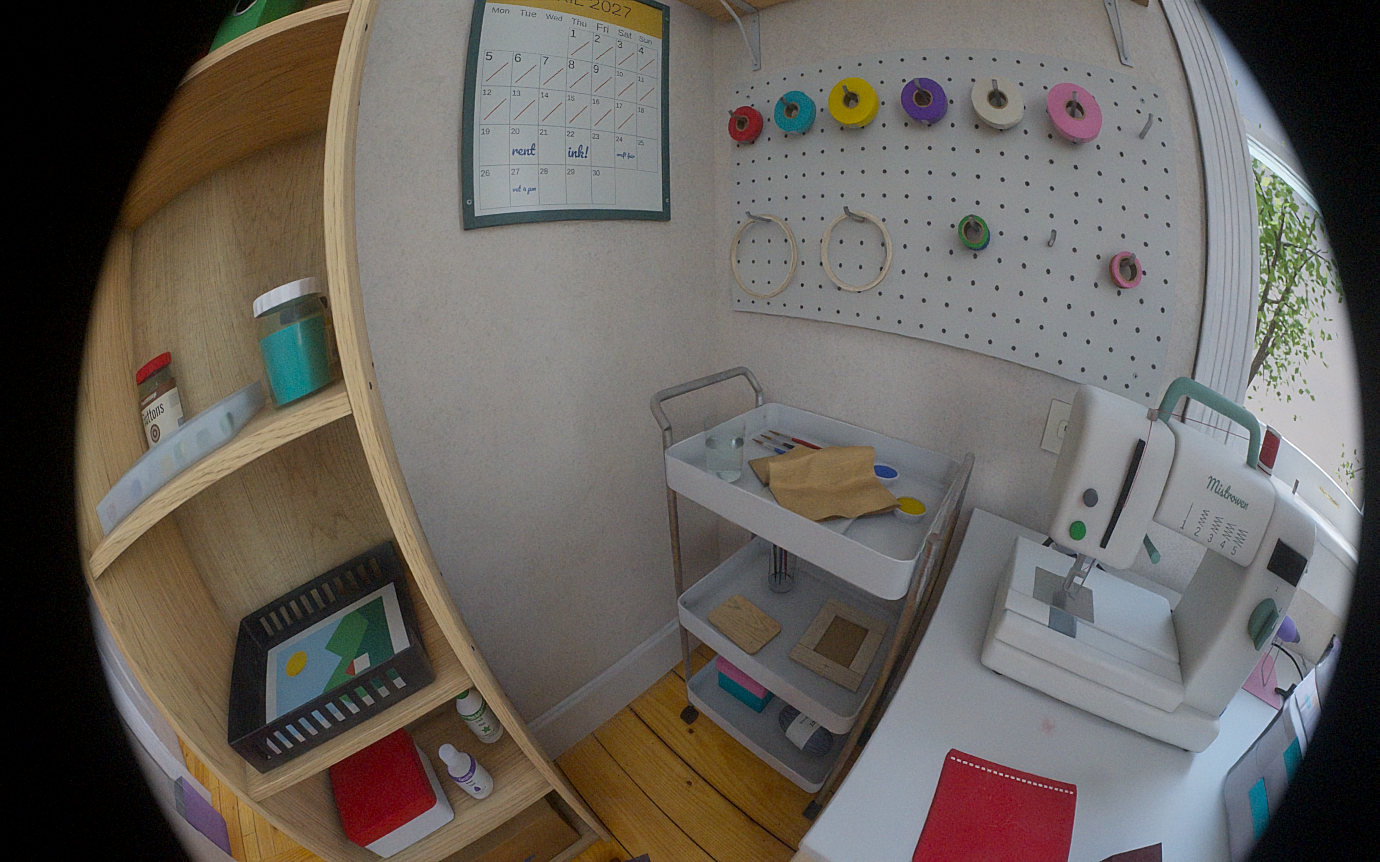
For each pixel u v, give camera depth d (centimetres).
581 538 80.8
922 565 39.7
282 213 21.3
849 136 53.6
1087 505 24.3
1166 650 20.1
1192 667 15.6
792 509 55.8
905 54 39.8
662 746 95.3
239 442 14.1
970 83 35.8
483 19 29.8
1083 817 15.7
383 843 28.3
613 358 74.6
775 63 56.6
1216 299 20.1
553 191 53.3
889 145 50.0
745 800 81.3
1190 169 15.7
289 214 22.3
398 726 28.9
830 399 78.9
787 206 67.4
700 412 98.4
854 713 59.6
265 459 28.4
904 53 39.8
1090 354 40.1
